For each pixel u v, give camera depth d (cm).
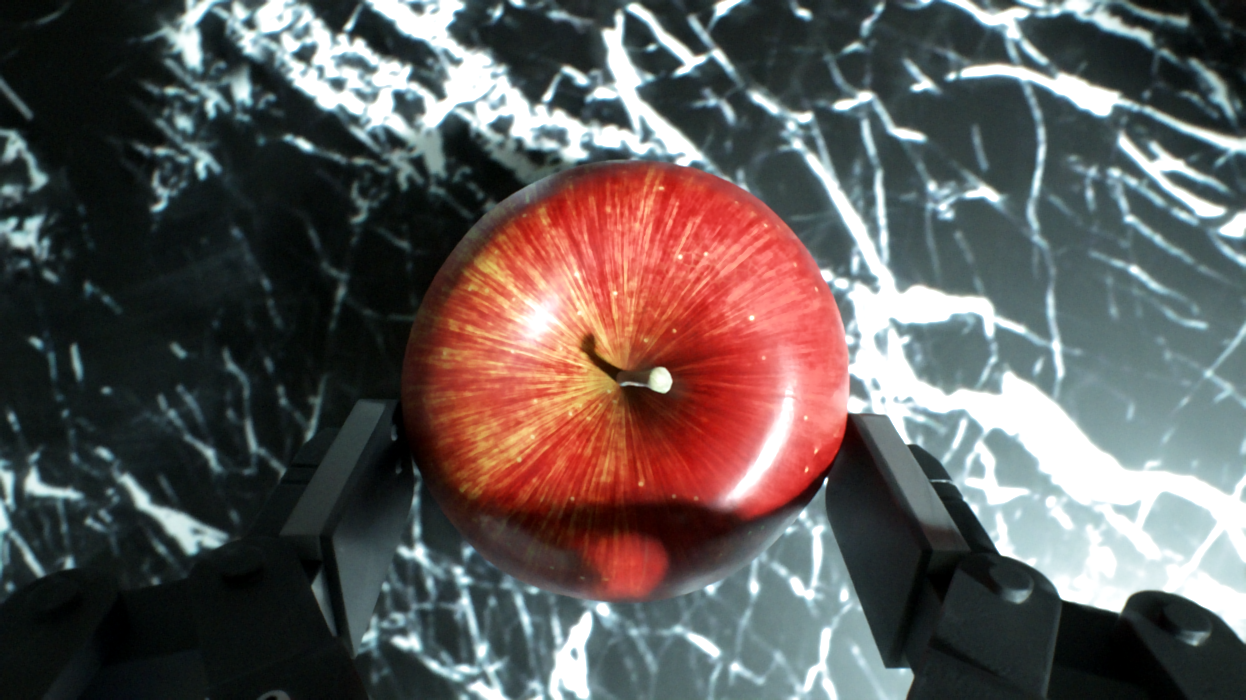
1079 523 16.3
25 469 17.6
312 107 17.9
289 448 17.3
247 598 8.2
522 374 10.6
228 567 8.4
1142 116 16.8
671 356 11.0
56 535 17.5
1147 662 8.1
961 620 8.3
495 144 17.6
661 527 10.2
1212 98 16.8
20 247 18.0
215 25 18.1
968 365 16.7
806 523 16.6
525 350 10.6
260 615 8.0
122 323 17.7
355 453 10.9
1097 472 16.4
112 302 17.8
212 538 17.3
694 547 10.3
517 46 17.7
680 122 17.4
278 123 17.9
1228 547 16.1
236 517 17.3
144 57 18.2
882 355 16.8
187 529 17.3
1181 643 8.1
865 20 17.3
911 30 17.3
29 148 18.2
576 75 17.6
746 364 10.3
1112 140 16.8
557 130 17.5
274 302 17.6
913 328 16.8
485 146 17.6
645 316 10.9
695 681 16.5
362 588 10.6
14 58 18.4
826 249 17.0
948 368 16.7
